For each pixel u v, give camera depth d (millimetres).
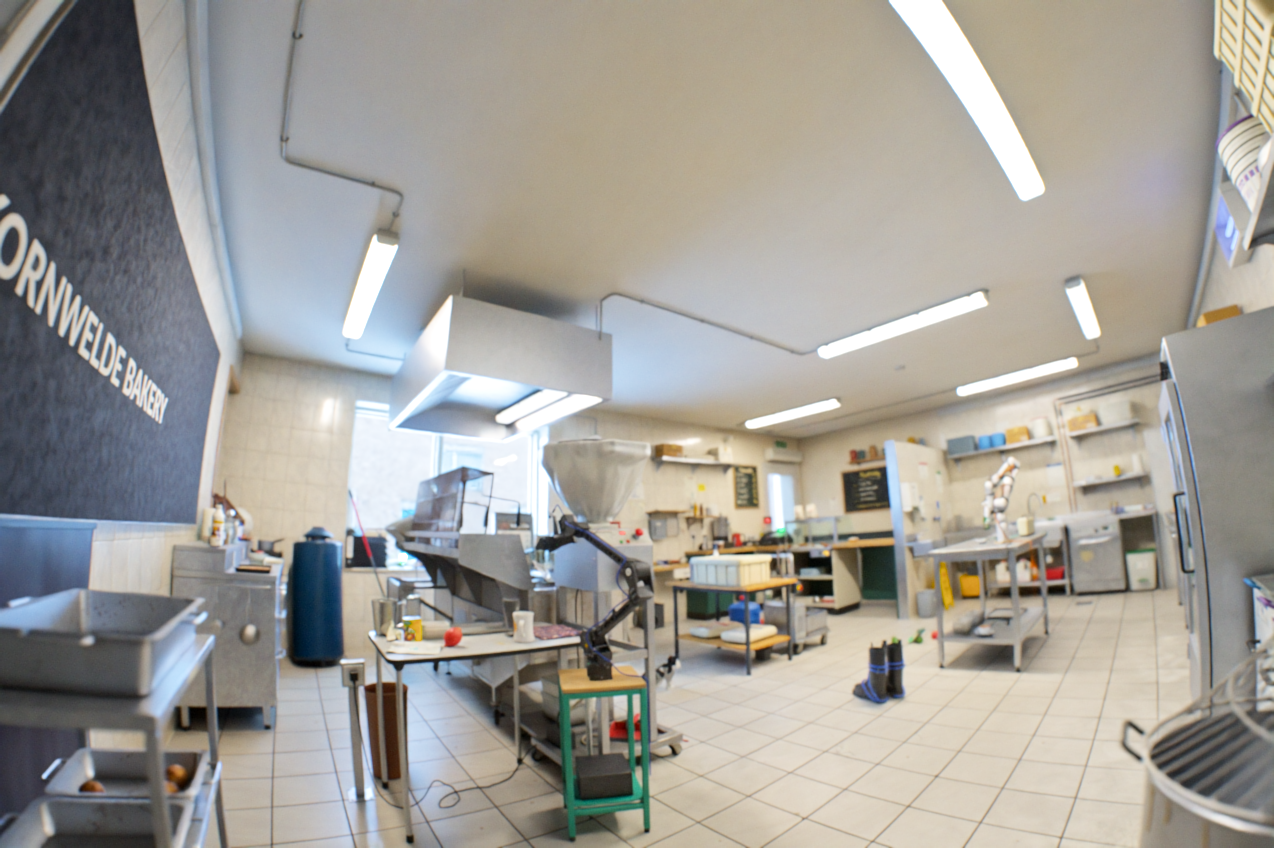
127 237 1066
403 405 3544
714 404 6363
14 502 634
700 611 6338
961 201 2310
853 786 1765
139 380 1377
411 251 2705
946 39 1322
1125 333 4018
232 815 1270
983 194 2234
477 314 2859
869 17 1362
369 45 1390
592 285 3245
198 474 2509
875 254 2880
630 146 2022
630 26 1442
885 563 6076
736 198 2388
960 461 6559
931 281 3192
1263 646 476
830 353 4357
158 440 1673
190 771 775
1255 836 261
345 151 1869
